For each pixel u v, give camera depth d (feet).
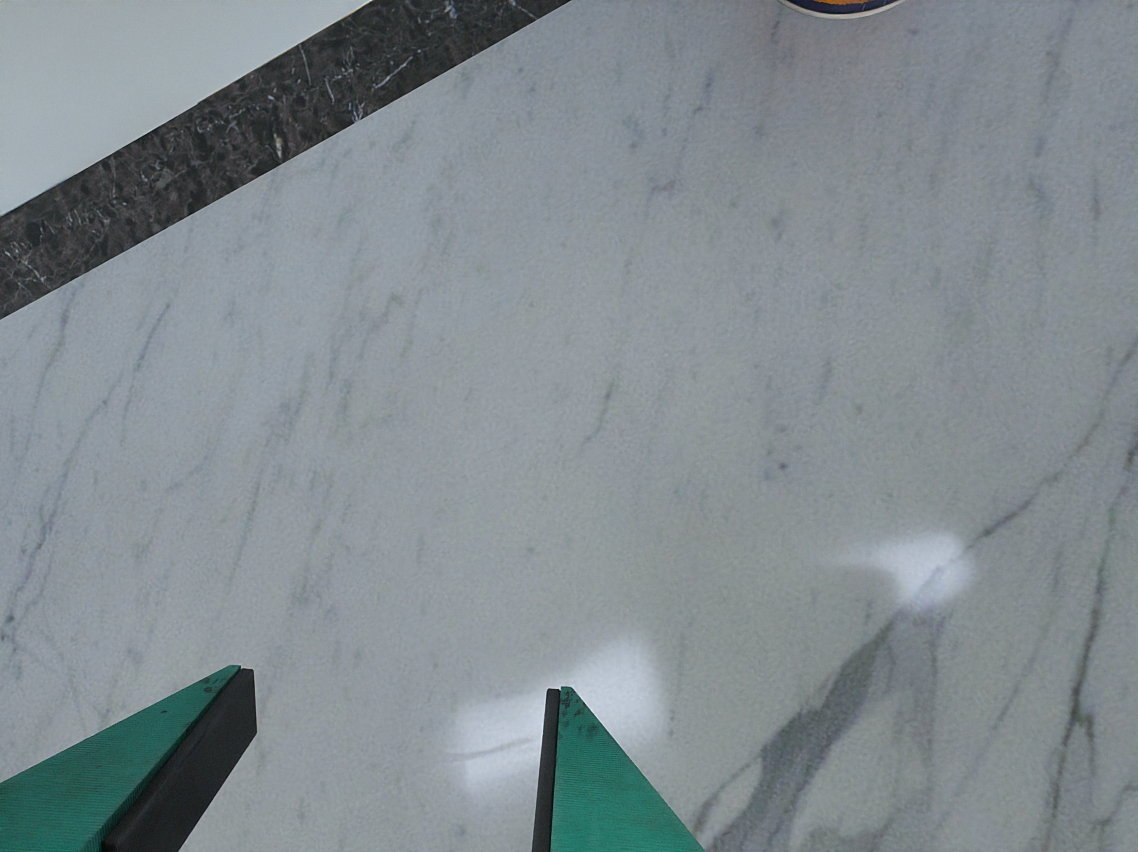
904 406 1.106
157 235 1.323
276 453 1.278
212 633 1.294
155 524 1.316
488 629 1.210
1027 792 1.071
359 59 1.266
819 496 1.125
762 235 1.144
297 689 1.265
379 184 1.253
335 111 1.272
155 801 0.276
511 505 1.206
